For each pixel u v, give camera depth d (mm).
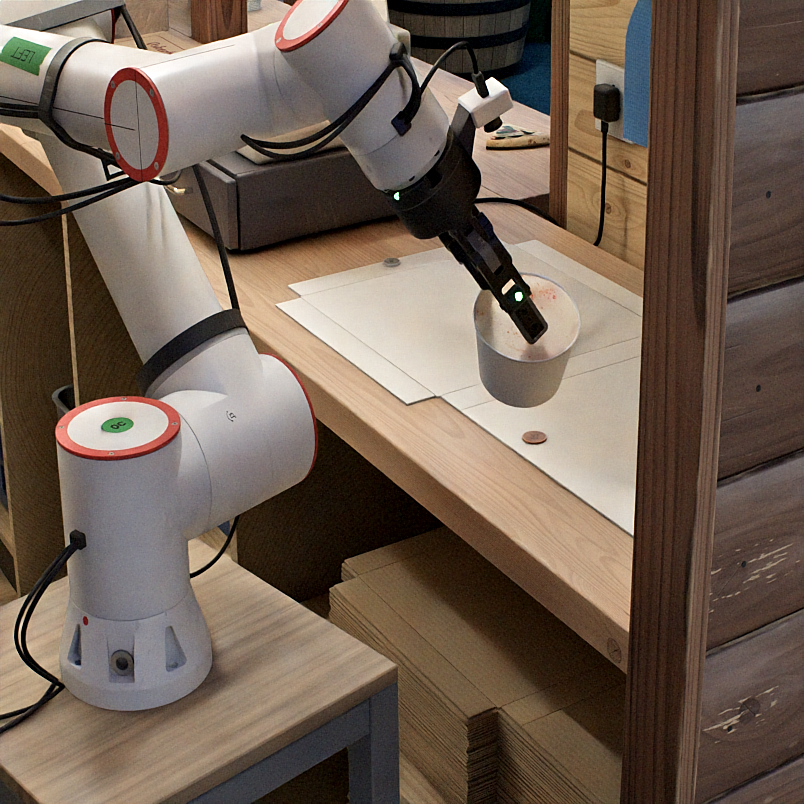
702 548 1178
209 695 1566
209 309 1636
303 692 1571
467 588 2179
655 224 1145
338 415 1912
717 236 1102
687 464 1161
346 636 1654
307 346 2034
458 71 6911
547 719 1928
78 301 2777
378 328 2071
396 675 1613
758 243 1132
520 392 1480
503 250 1386
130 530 1503
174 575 1546
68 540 1534
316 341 2047
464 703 1958
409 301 2145
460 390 1915
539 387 1477
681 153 1107
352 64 1321
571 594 1560
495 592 2170
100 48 1399
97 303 2797
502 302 1403
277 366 1651
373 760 1618
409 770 2068
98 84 1370
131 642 1537
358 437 1879
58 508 3408
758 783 1312
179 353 1601
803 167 1134
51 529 3412
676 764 1234
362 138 1356
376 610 2135
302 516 2372
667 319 1152
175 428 1524
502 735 1956
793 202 1138
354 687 1578
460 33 6830
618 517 1659
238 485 1585
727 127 1080
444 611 2132
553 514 1673
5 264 3198
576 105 2361
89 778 1454
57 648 1633
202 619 1604
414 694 2039
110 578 1517
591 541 1626
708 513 1171
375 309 2123
